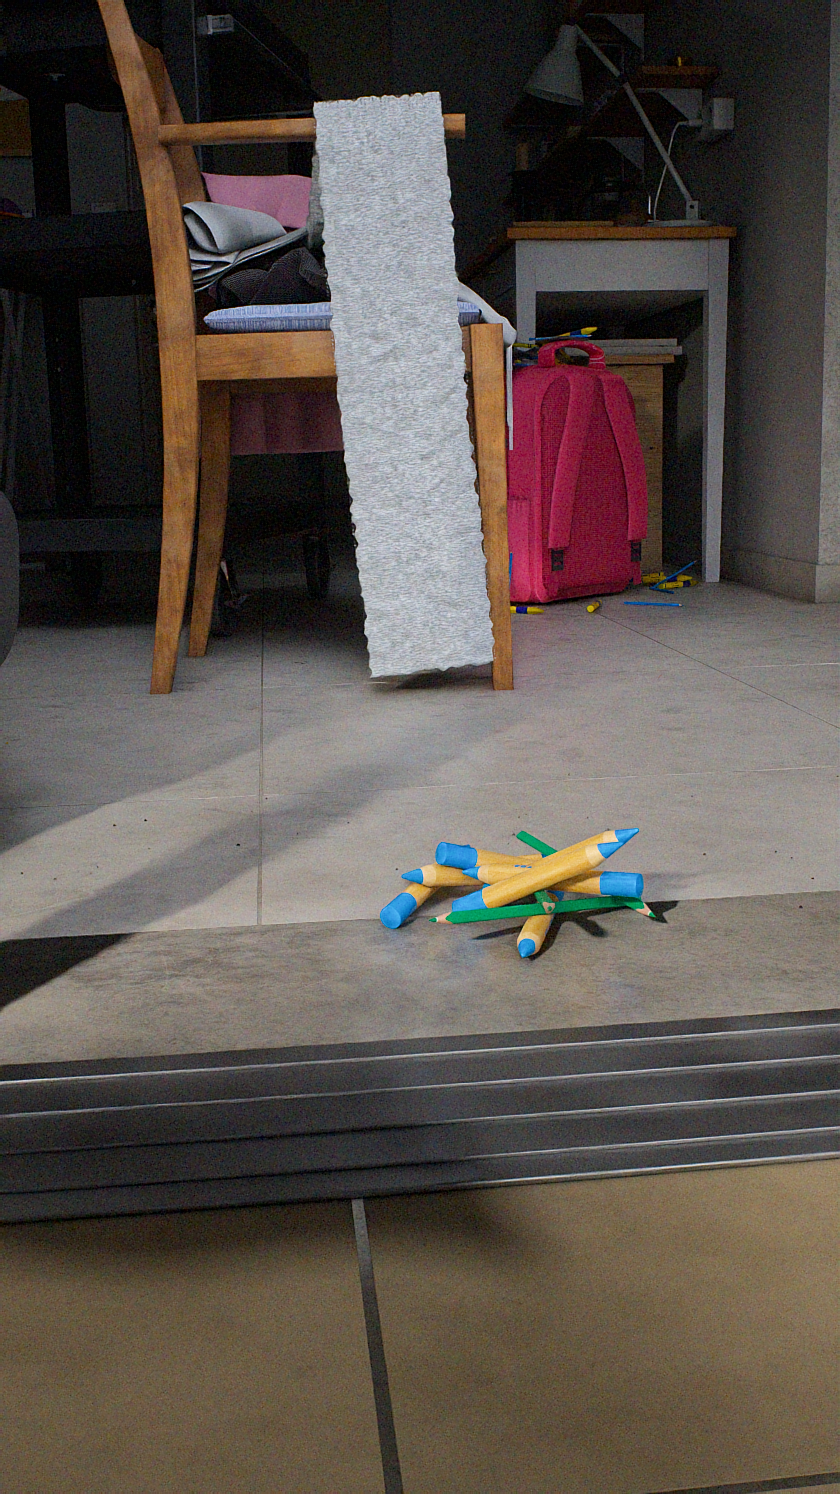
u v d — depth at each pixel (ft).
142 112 5.414
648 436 10.789
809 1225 1.763
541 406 8.551
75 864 3.444
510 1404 1.445
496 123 15.610
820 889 3.098
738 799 3.904
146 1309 1.625
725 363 9.832
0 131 15.036
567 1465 1.353
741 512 9.974
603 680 5.961
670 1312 1.593
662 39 11.242
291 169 9.112
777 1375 1.477
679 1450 1.369
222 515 6.877
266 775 4.353
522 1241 1.748
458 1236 1.763
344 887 3.207
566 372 8.713
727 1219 1.783
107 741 4.946
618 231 9.524
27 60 8.682
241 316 5.588
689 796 3.953
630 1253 1.714
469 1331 1.569
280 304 5.654
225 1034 2.405
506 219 15.833
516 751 4.603
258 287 5.690
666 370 11.642
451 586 5.555
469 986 2.593
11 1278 1.692
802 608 8.374
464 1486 1.329
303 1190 1.862
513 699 5.563
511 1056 2.260
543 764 4.403
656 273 9.678
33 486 15.873
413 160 5.224
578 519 8.818
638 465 9.096
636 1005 2.483
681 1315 1.587
